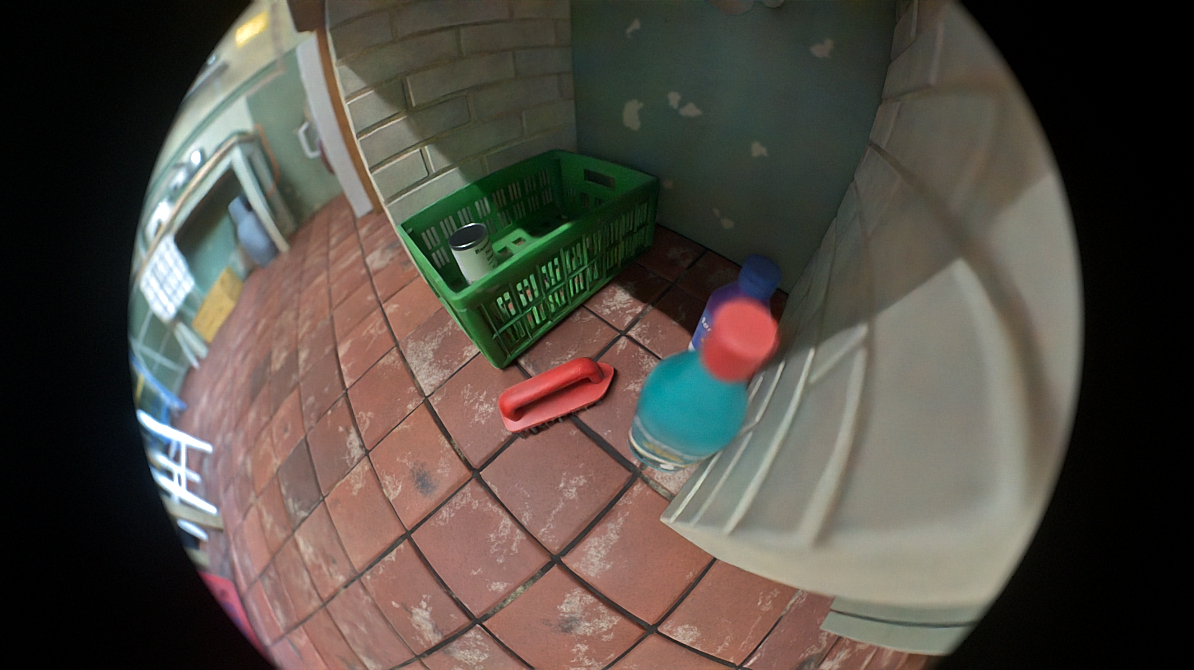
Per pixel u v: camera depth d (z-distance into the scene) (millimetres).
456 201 448
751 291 230
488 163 475
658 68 363
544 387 298
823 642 104
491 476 304
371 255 619
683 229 600
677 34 288
